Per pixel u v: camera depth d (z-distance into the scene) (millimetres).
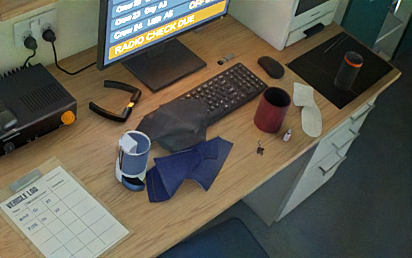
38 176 1379
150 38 1555
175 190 1352
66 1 1557
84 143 1474
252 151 1464
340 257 2039
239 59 1735
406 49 2878
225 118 1549
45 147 1462
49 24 1564
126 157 1308
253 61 1730
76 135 1494
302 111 1573
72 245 1253
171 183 1356
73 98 1471
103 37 1429
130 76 1662
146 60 1694
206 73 1681
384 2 2086
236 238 1588
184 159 1406
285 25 1690
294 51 1778
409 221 2150
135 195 1360
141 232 1286
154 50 1684
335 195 2256
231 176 1404
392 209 2198
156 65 1679
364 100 1621
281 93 1488
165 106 1535
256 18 1794
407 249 2049
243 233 1603
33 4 1394
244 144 1482
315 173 1980
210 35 1817
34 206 1326
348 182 2306
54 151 1453
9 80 1516
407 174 2338
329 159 1989
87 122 1527
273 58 1746
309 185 2051
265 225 2153
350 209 2203
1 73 1596
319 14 1782
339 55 1773
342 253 2051
